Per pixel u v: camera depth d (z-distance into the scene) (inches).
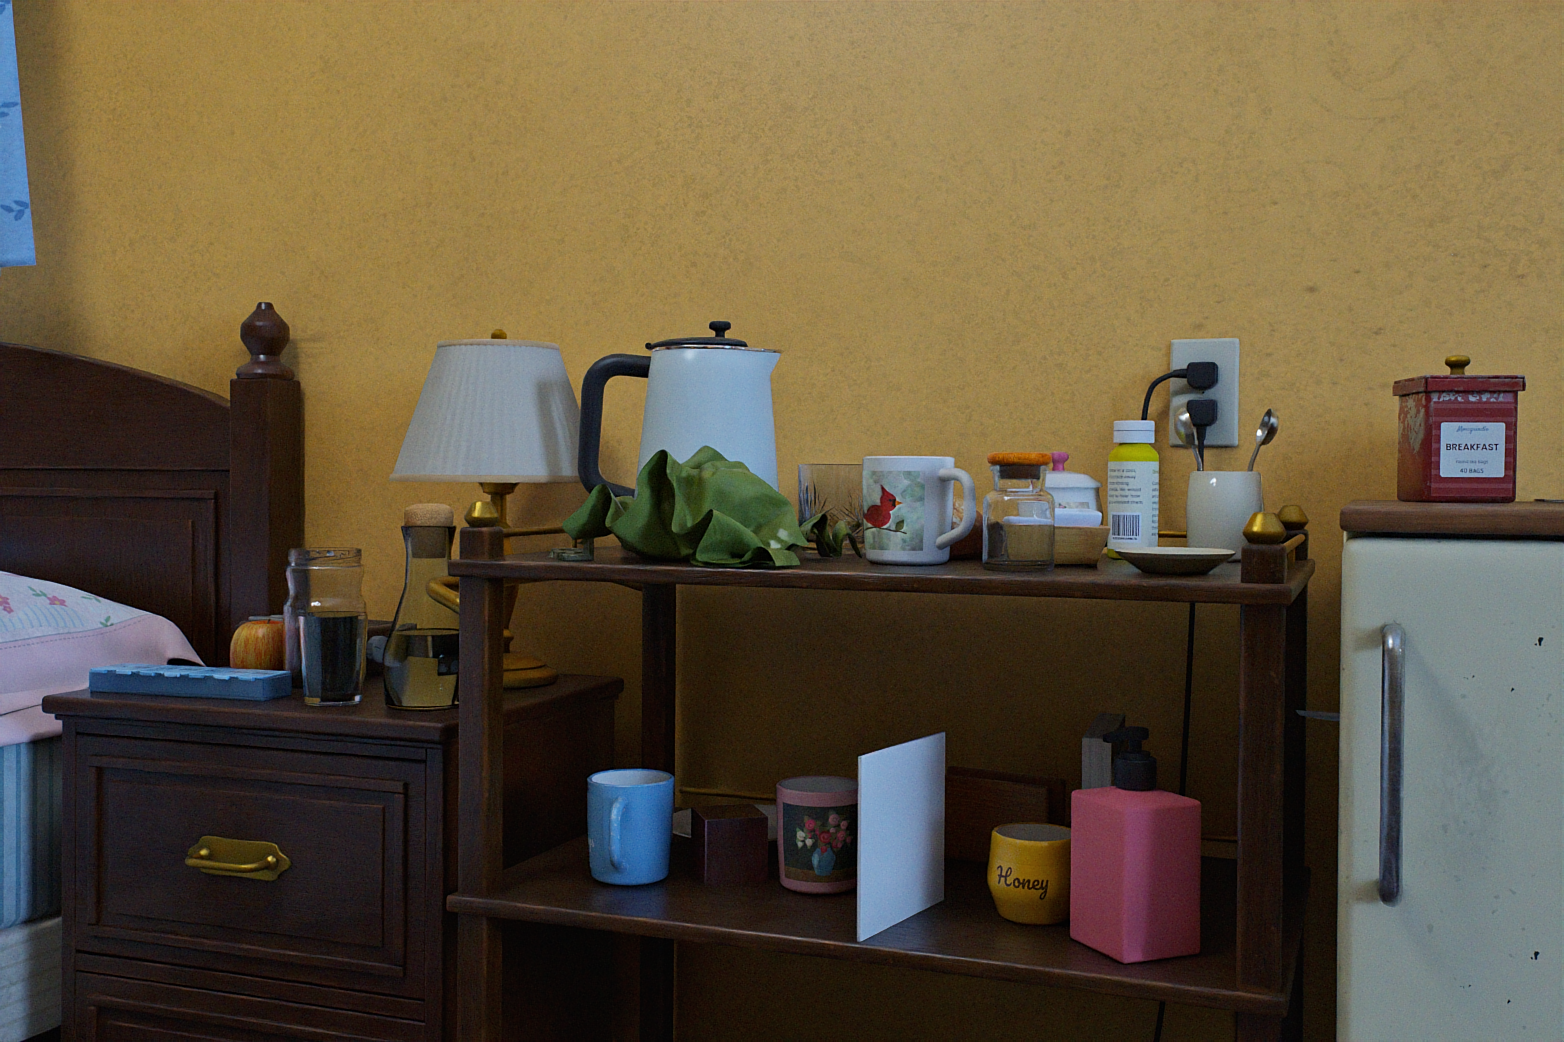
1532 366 60.12
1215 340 64.10
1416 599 43.12
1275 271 63.39
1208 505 58.05
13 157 77.89
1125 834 48.67
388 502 79.06
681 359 62.19
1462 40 60.77
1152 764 50.06
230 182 82.14
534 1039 65.83
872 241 69.51
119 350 85.05
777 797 57.35
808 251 70.62
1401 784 41.89
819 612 70.80
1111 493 59.40
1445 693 42.91
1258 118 63.51
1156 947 49.20
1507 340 60.41
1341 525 43.76
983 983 68.42
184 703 63.03
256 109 81.43
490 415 65.80
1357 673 43.71
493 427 65.62
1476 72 60.61
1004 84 67.22
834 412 70.33
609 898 55.96
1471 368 60.88
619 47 73.81
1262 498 58.43
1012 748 67.72
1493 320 60.57
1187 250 64.61
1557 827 42.01
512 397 66.23
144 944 64.34
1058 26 66.34
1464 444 52.37
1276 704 46.17
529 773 65.01
